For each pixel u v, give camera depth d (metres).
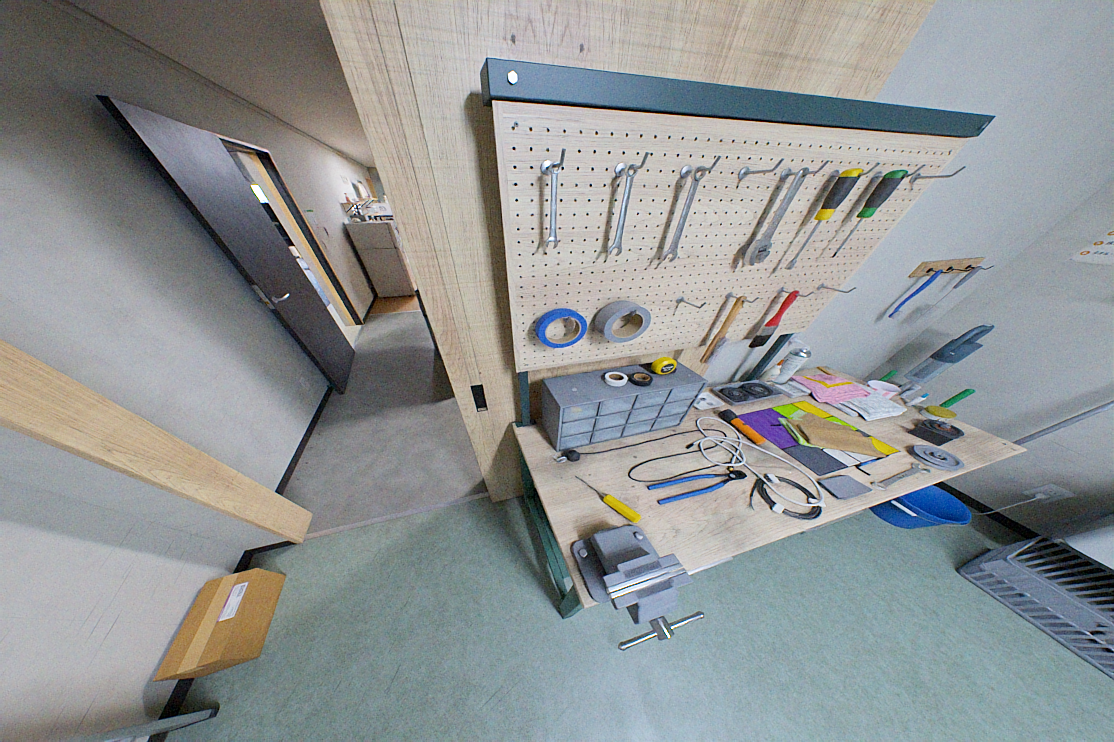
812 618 1.089
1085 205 1.050
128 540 0.882
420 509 1.469
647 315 0.633
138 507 0.884
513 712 0.889
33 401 0.631
